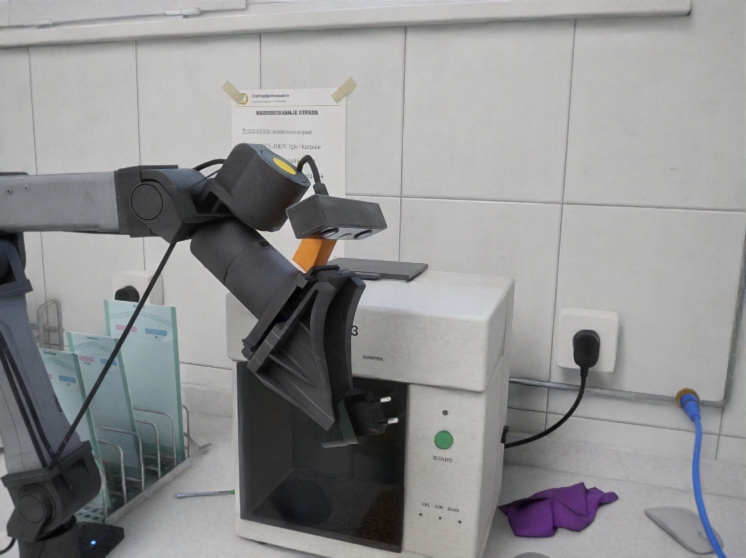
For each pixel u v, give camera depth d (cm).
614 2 86.3
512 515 85.5
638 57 88.7
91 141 120.5
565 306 97.8
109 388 89.4
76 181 59.3
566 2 88.3
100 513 86.1
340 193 106.0
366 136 103.2
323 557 77.8
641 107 89.7
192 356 121.5
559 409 100.8
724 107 86.4
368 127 102.9
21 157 126.6
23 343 67.2
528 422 102.8
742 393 91.8
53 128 122.8
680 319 92.9
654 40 87.7
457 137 98.6
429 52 97.8
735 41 84.6
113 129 118.4
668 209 90.9
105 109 118.3
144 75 114.4
